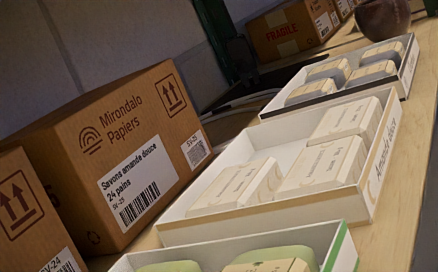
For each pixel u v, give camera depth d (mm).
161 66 588
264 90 873
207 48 1056
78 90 730
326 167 374
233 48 924
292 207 352
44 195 414
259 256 293
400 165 395
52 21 716
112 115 502
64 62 717
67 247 420
